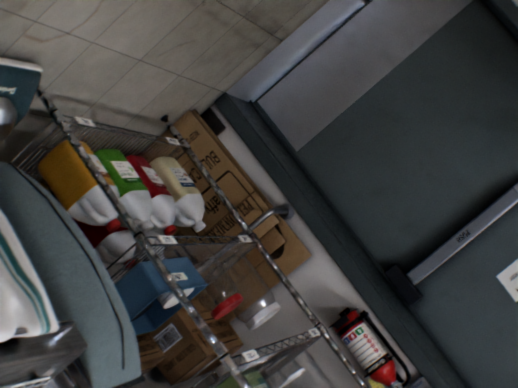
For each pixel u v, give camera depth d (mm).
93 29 2549
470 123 3523
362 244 3632
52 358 1492
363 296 3357
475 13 3532
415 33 3610
